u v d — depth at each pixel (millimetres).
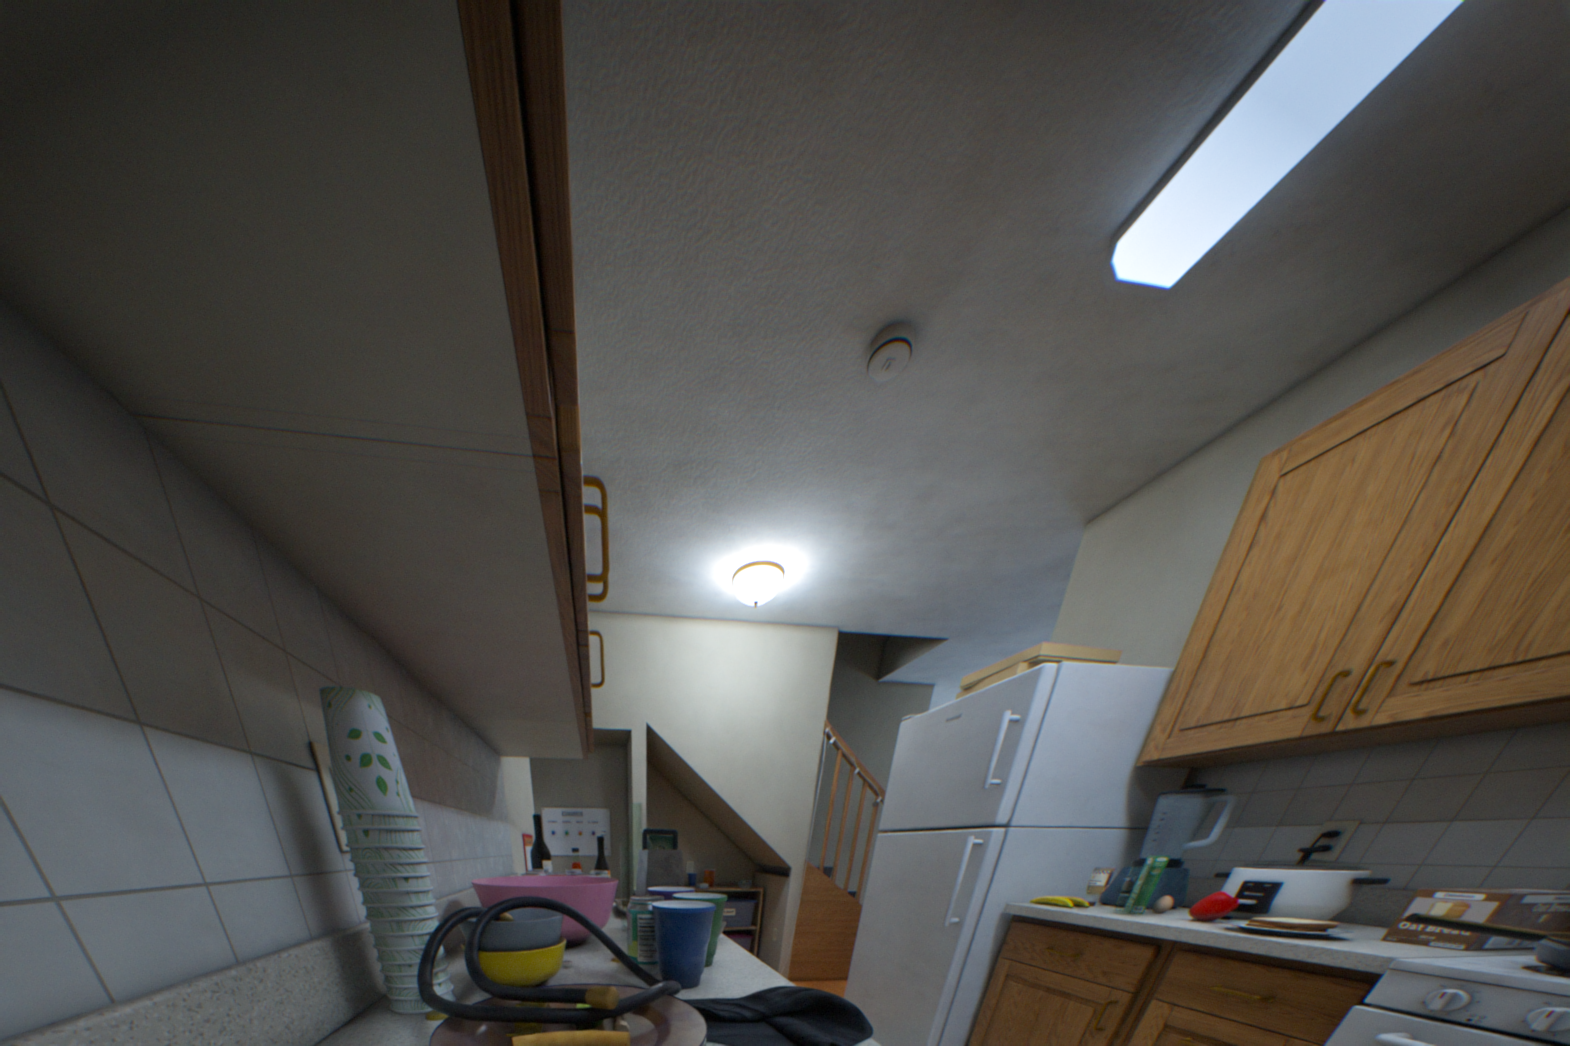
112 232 215
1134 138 884
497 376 280
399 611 563
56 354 265
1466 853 1117
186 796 336
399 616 575
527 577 489
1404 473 1016
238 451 335
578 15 758
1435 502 980
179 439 325
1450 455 964
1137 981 1337
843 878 4454
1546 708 905
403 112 179
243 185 200
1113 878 1759
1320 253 1052
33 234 216
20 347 248
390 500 382
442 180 198
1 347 240
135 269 229
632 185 952
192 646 347
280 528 416
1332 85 779
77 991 261
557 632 615
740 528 1974
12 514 241
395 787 460
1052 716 1480
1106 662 1662
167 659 326
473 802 1124
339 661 550
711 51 791
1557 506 858
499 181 198
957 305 1158
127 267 228
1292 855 1397
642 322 1201
